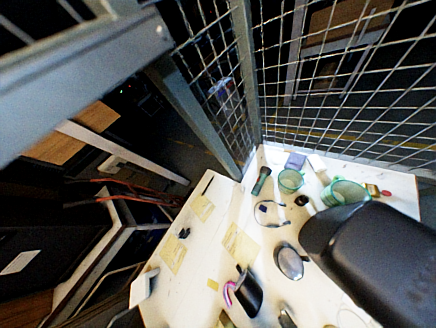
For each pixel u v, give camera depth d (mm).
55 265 648
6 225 489
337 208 283
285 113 1906
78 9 1779
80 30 100
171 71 168
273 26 5004
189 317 373
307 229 326
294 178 449
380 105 1386
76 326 473
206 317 358
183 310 387
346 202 378
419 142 1059
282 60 3027
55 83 80
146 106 5839
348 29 1121
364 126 1319
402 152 1064
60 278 672
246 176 579
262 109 2192
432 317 127
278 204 457
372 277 153
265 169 509
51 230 600
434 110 1153
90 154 2417
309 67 2350
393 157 1068
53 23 1728
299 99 1967
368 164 445
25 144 78
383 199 358
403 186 357
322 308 292
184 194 1749
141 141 3538
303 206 423
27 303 619
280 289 334
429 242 152
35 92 76
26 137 77
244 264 394
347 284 168
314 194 431
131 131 4392
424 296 134
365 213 188
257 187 492
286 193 453
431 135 1054
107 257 792
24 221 539
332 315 281
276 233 409
